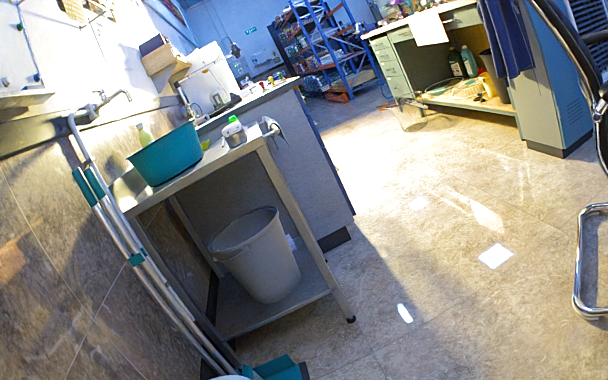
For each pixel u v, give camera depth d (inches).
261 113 59.83
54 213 26.26
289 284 49.18
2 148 20.73
